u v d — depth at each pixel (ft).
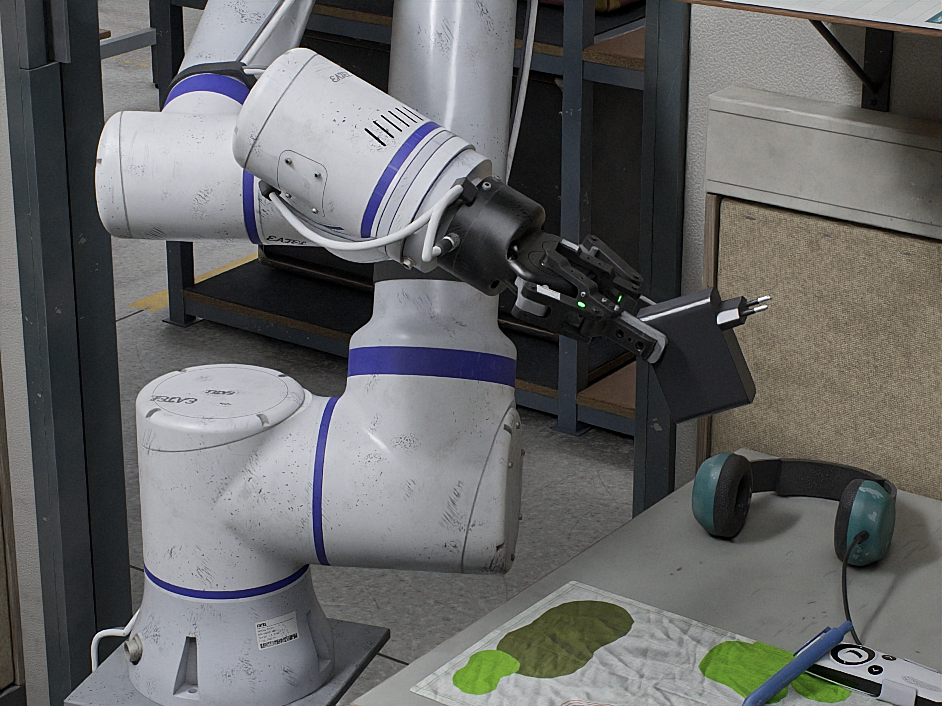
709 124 7.849
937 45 7.472
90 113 10.251
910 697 6.462
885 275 7.667
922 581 7.205
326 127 5.621
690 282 8.279
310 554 7.317
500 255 5.566
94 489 10.788
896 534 7.504
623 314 5.544
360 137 5.608
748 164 7.807
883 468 7.887
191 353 15.745
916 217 7.507
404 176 5.577
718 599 7.096
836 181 7.636
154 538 7.391
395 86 7.444
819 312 7.852
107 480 10.847
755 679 6.646
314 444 7.225
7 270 10.332
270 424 7.218
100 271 10.513
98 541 10.886
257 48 6.405
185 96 6.280
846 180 7.613
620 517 13.436
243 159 5.740
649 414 8.501
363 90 5.692
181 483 7.241
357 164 5.600
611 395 14.397
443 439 7.179
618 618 6.978
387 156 5.591
